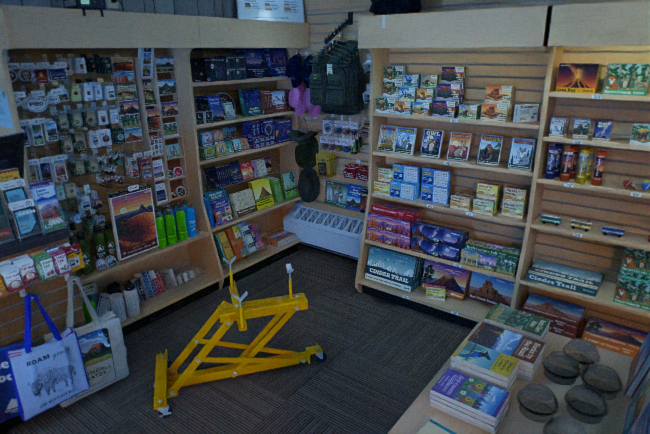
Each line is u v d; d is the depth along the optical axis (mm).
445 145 3402
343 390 2717
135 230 3258
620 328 2873
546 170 3034
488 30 2661
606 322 2938
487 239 3399
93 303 2991
